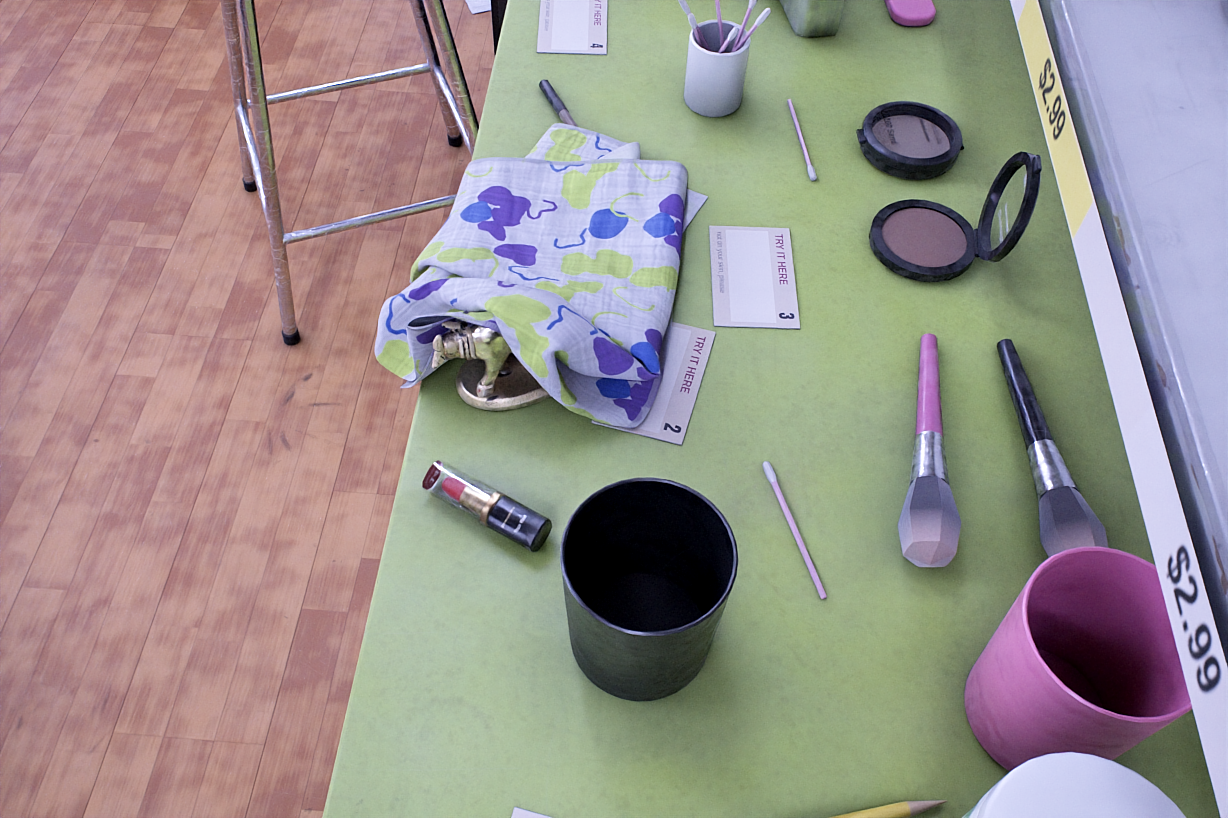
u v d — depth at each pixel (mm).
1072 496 573
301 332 1713
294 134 1996
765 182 752
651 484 498
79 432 1585
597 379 636
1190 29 380
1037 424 612
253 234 1839
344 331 1717
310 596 1441
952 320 681
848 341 667
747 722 521
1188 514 278
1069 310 689
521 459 607
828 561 575
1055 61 379
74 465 1551
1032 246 723
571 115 788
